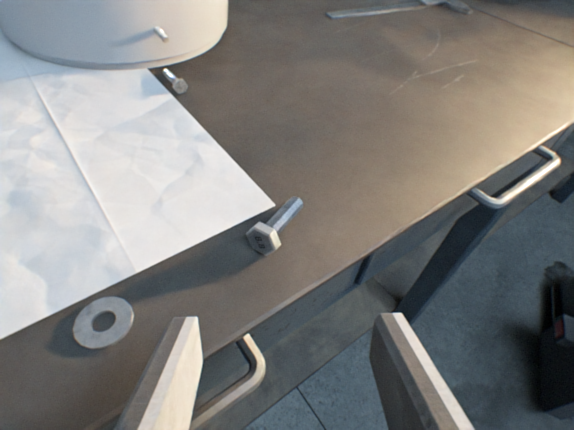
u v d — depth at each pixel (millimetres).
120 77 303
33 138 240
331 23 431
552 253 1400
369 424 941
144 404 76
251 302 173
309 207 220
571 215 1558
